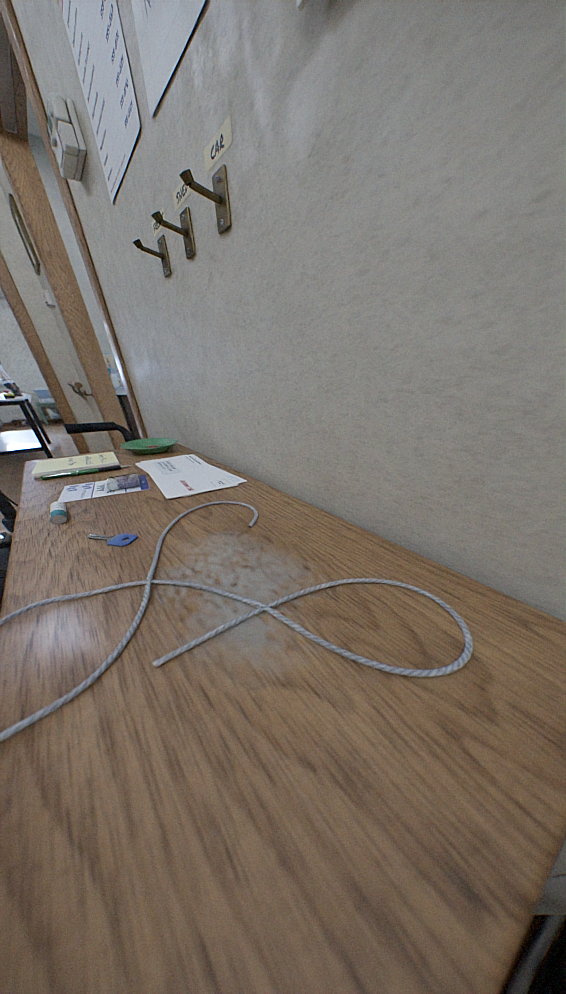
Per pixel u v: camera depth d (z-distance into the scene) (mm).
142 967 82
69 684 159
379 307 229
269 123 243
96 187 571
